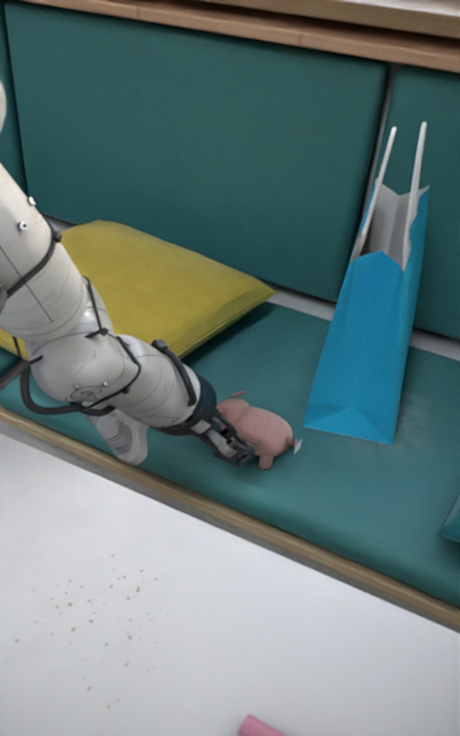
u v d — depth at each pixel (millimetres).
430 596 824
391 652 444
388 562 817
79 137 1278
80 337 601
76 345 597
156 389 697
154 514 524
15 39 1227
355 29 974
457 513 778
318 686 428
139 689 426
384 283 823
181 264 1087
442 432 955
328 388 917
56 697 423
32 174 1388
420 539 825
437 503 865
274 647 446
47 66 1225
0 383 548
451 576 792
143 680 431
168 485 948
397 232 950
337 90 1003
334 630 455
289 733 407
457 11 894
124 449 751
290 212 1151
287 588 478
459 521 772
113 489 542
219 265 1116
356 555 835
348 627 456
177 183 1229
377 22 927
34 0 1143
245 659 440
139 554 498
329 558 863
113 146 1252
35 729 409
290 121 1063
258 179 1146
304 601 470
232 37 1047
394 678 431
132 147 1233
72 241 1133
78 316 558
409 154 1004
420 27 906
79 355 593
